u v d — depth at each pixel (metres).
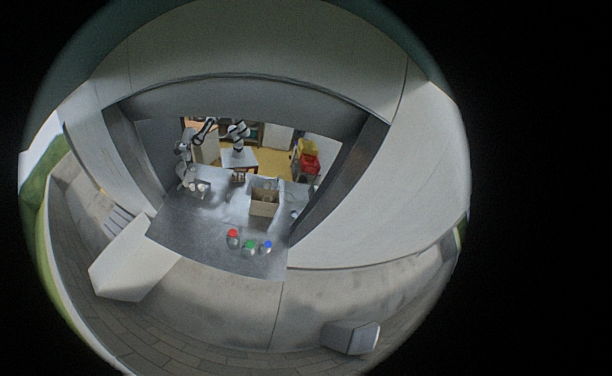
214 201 1.047
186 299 1.059
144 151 0.690
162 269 1.165
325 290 1.142
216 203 1.034
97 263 0.540
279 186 1.198
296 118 0.372
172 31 0.116
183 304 0.999
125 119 0.488
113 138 0.421
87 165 0.960
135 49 0.131
